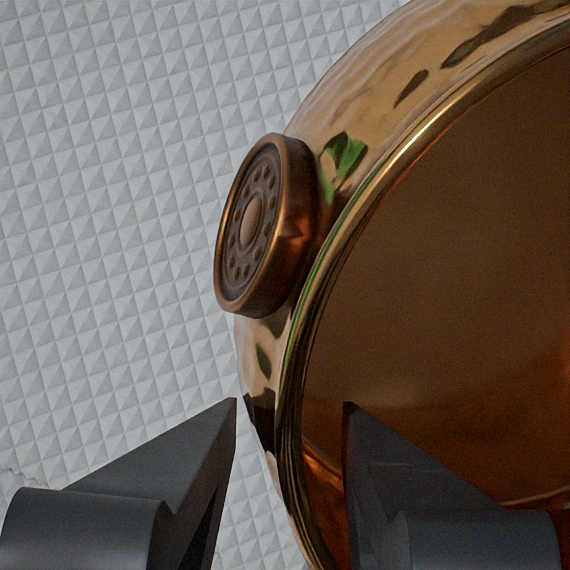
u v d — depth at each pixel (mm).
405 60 255
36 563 215
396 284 305
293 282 255
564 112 300
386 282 304
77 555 215
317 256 244
